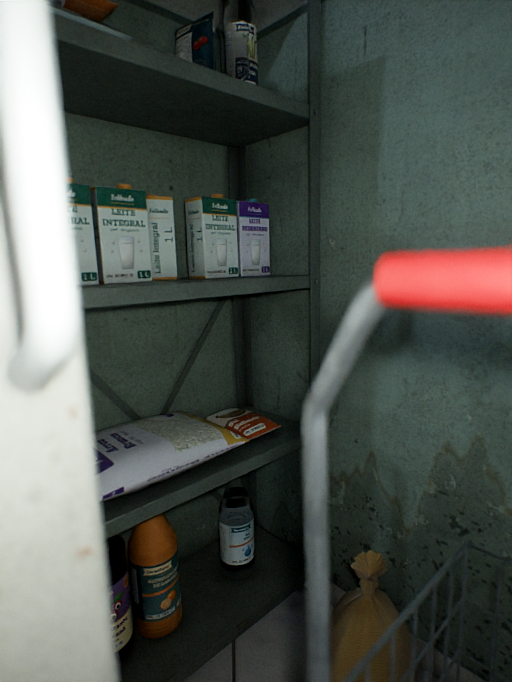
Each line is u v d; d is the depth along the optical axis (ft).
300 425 3.566
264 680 3.165
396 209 2.856
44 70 0.524
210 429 2.960
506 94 2.304
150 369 3.420
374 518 3.369
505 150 2.346
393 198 2.860
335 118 3.092
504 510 2.634
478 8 2.340
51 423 0.770
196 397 3.769
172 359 3.551
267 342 3.968
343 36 2.951
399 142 2.773
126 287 2.203
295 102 2.874
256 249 3.265
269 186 3.660
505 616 2.727
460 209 2.562
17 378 0.674
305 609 3.802
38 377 0.651
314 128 3.017
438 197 2.645
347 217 3.142
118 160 3.042
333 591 3.793
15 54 0.504
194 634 3.037
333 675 2.642
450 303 0.586
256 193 3.786
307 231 3.432
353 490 3.482
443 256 0.592
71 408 0.795
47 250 0.549
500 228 2.421
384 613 2.739
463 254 0.574
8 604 0.747
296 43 3.242
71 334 0.595
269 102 2.717
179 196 3.414
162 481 2.660
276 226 3.670
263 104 2.690
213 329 3.809
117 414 3.270
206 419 3.193
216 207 2.939
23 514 0.750
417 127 2.675
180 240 3.468
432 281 0.585
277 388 3.961
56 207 0.551
